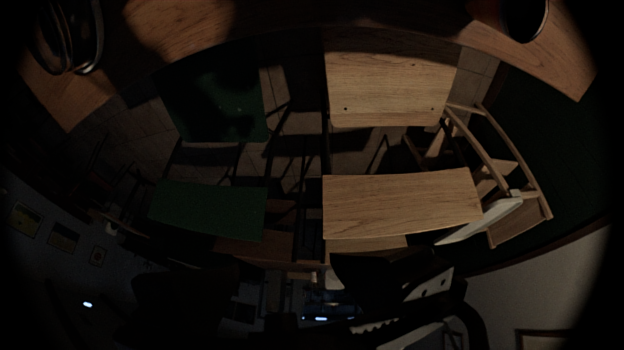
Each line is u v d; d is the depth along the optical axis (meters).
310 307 9.100
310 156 1.348
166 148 1.327
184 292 0.057
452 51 0.291
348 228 0.388
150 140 1.238
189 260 3.136
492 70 0.564
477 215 0.319
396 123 0.519
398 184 0.425
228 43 0.342
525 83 0.380
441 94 0.402
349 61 0.379
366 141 1.185
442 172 0.407
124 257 3.292
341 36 0.328
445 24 0.088
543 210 0.293
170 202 0.497
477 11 0.056
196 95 0.462
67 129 0.178
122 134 1.154
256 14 0.104
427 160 0.877
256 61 0.389
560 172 0.255
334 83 0.435
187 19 0.098
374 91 0.440
